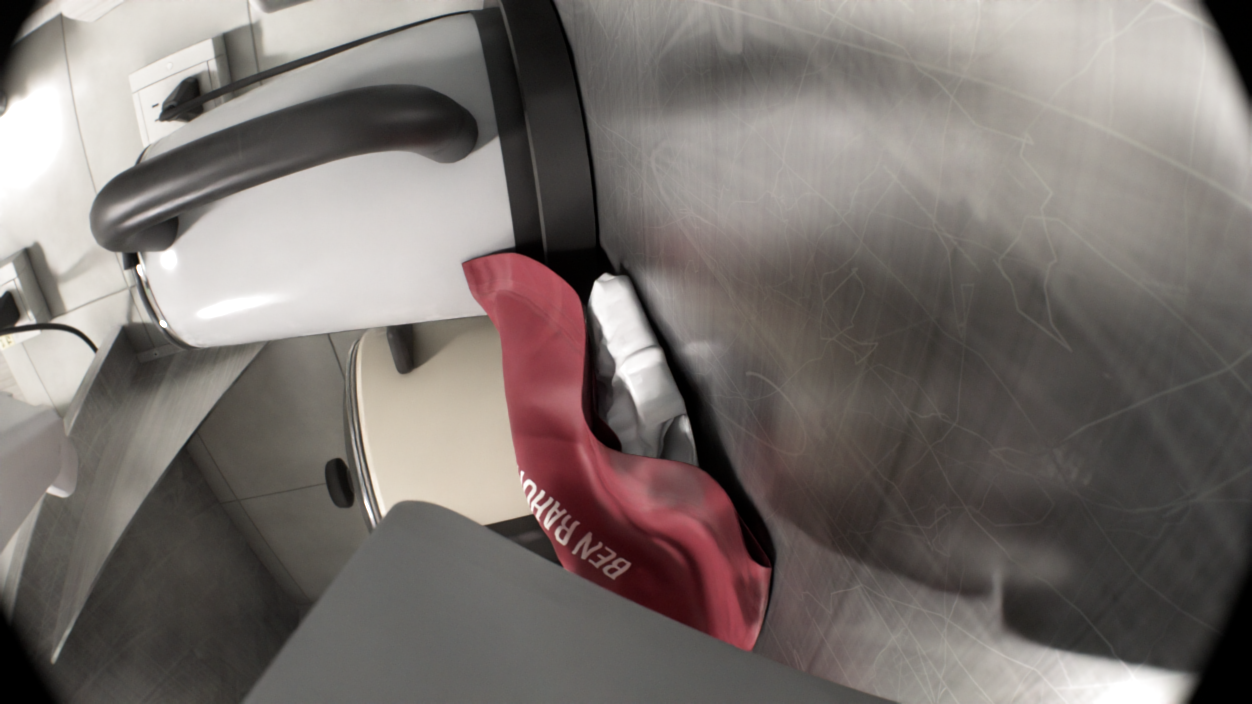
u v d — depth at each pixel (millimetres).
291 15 390
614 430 202
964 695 73
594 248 254
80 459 346
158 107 357
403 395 376
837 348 100
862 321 91
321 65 241
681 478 172
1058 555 55
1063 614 53
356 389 389
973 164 60
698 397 176
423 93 183
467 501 366
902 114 70
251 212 222
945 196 66
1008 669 63
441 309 280
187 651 421
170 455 388
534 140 225
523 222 249
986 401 66
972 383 68
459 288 267
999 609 66
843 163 86
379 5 413
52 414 60
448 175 233
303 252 233
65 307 428
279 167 166
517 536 364
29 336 392
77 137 355
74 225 395
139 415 427
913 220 74
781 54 93
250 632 579
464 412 375
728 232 132
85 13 261
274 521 663
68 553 290
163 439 403
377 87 173
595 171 235
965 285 67
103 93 349
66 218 387
